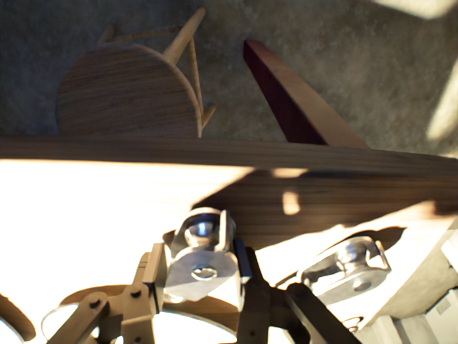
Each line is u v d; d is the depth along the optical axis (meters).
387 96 0.903
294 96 0.332
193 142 0.142
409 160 0.154
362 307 0.242
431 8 0.706
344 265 0.161
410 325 2.362
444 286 2.089
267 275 0.184
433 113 0.955
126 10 0.683
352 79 0.859
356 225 0.159
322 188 0.137
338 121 0.278
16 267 0.165
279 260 0.174
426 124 0.986
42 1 0.627
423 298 2.169
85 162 0.118
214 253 0.114
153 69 0.382
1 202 0.127
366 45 0.788
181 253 0.117
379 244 0.158
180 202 0.136
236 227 0.150
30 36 0.680
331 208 0.147
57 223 0.139
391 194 0.145
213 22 0.729
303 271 0.179
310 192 0.138
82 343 0.081
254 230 0.153
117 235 0.148
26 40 0.684
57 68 0.754
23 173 0.117
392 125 0.981
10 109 0.810
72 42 0.714
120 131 0.442
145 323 0.083
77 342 0.078
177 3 0.688
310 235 0.160
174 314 0.176
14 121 0.840
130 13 0.689
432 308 2.266
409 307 2.247
